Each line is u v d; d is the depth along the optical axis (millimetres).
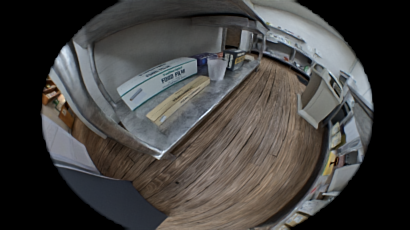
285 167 412
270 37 1103
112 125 118
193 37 669
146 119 425
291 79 1188
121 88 379
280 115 694
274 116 687
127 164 413
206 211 207
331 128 342
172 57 716
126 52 334
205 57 723
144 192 277
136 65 500
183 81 611
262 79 1030
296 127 615
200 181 406
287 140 550
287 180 321
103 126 95
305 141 518
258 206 177
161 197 281
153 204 189
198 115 445
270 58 1953
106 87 384
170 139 370
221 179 415
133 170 393
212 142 565
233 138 581
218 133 602
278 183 329
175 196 311
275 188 300
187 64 548
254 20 193
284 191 232
